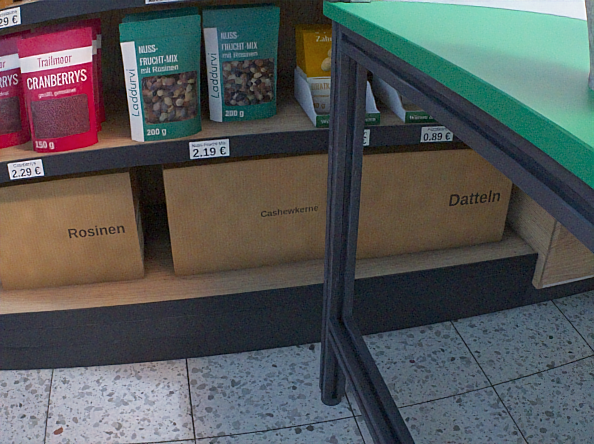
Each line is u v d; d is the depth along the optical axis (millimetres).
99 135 987
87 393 1037
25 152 926
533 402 1023
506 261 1190
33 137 917
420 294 1176
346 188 826
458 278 1180
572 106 335
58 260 1054
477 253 1213
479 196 1183
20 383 1037
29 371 1073
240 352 1167
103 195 1012
